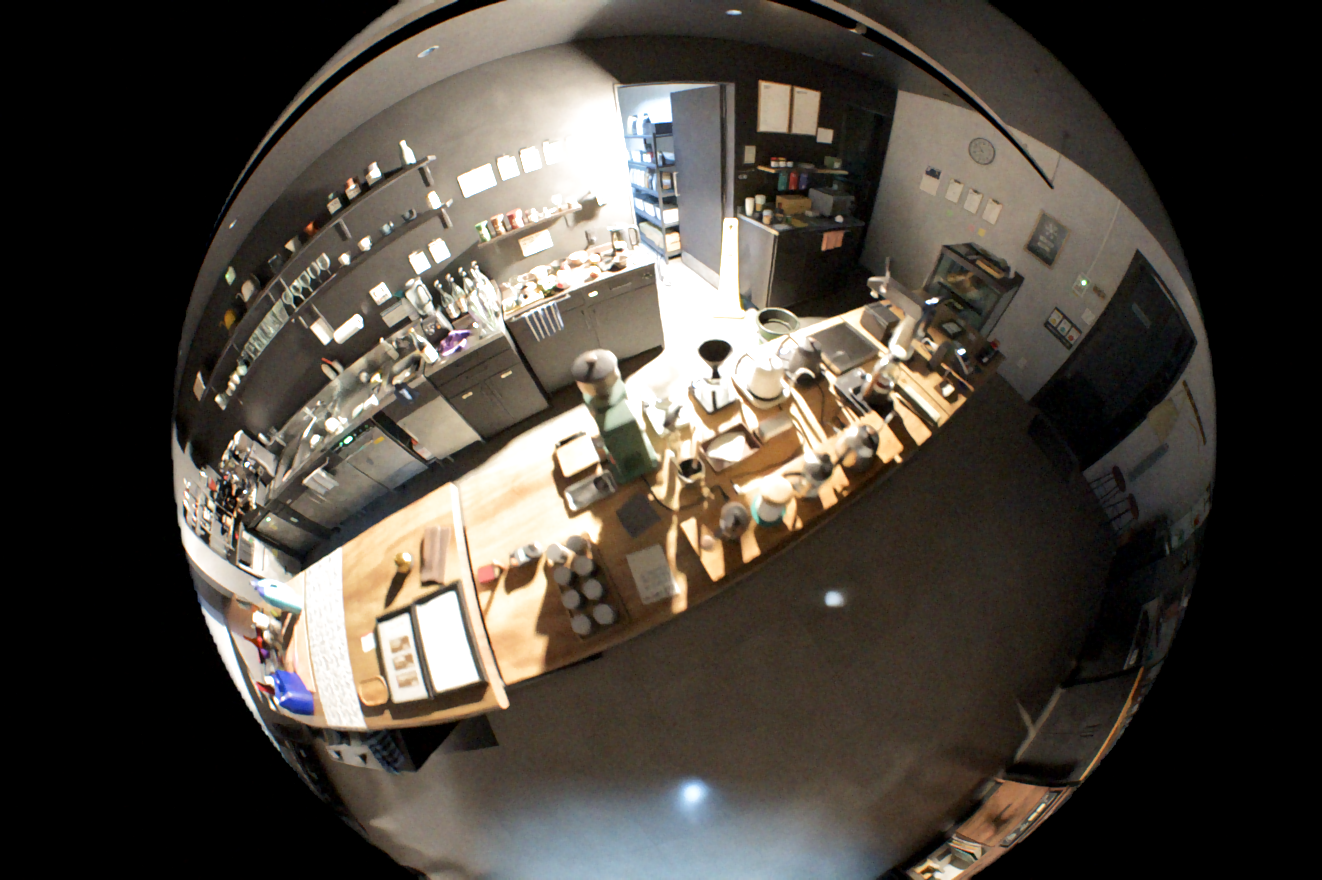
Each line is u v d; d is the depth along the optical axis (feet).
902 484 5.974
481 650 2.037
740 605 4.932
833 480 2.729
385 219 3.321
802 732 3.550
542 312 5.552
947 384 3.657
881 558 5.156
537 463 3.303
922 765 2.661
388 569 2.363
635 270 6.114
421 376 4.674
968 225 6.412
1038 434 6.337
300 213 1.740
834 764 3.097
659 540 2.797
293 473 3.489
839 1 1.040
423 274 4.672
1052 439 6.180
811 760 3.214
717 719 3.818
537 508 2.998
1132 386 4.515
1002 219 5.215
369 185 2.442
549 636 2.285
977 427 6.665
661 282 10.726
